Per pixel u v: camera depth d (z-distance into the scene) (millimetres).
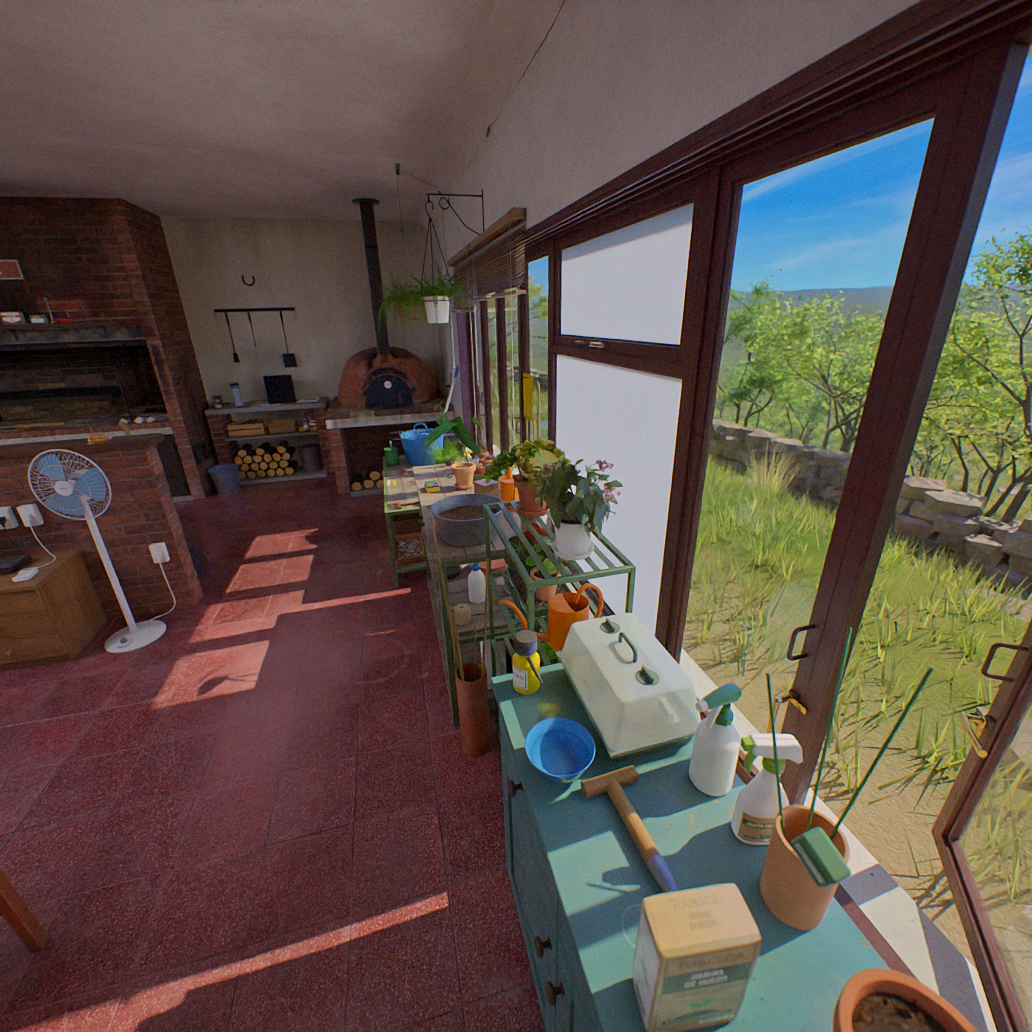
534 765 900
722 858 794
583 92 1337
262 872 1571
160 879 1554
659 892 750
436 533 1994
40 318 3981
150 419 4567
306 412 5615
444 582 1843
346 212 4700
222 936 1405
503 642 2119
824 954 670
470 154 2768
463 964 1336
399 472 3772
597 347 1686
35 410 4850
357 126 2590
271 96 2209
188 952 1369
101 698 2318
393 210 4668
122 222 3956
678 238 1194
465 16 1652
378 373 4670
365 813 1756
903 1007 523
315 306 5246
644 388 1435
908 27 541
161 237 4589
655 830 841
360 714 2199
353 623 2859
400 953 1362
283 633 2779
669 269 1246
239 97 2208
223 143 2777
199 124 2496
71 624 2603
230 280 4954
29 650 2480
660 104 1009
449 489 2495
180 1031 1212
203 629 2830
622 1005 626
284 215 4754
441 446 3952
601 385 1720
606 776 909
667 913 566
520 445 1472
